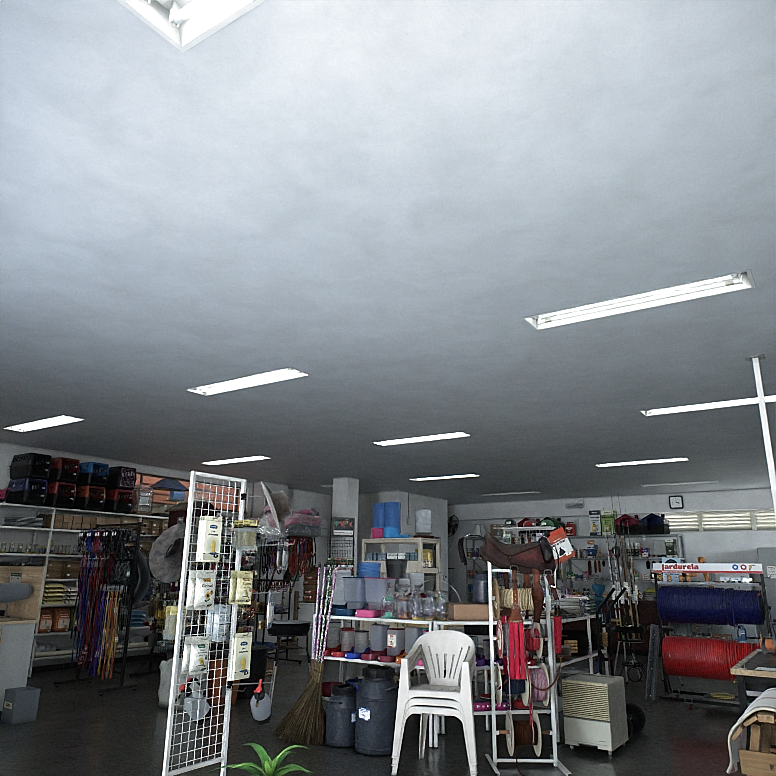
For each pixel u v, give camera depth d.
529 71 2.182
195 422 7.458
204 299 4.058
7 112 2.411
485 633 6.475
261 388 6.029
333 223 3.152
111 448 9.143
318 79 2.229
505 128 2.463
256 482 12.412
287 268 3.627
